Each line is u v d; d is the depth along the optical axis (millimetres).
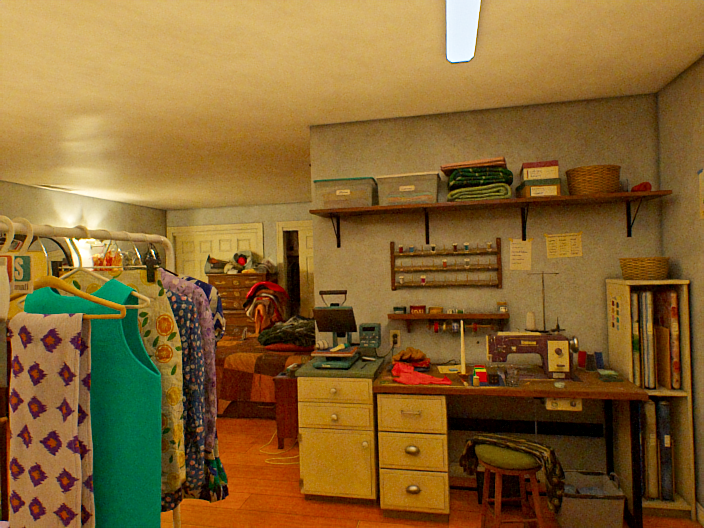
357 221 3233
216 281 6963
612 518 2318
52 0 1697
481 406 3054
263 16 1846
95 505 1142
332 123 3267
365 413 2691
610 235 2893
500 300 3031
